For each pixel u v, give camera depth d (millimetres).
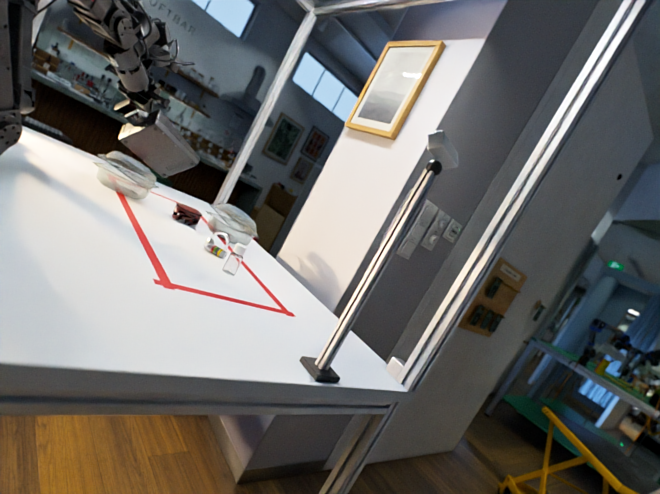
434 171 629
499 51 1238
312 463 1637
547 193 1822
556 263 2244
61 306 484
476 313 1846
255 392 566
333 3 1573
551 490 2801
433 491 2012
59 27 3965
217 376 516
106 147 2979
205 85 4979
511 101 1379
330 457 1707
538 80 1418
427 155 1250
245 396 572
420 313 1629
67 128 2782
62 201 840
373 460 1965
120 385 436
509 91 1350
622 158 2148
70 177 1047
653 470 3030
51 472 1104
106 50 761
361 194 1377
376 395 765
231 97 5051
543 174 772
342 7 1512
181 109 5131
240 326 705
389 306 1481
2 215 633
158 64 867
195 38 4891
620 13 744
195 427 1566
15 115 620
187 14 4737
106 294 568
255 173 6130
